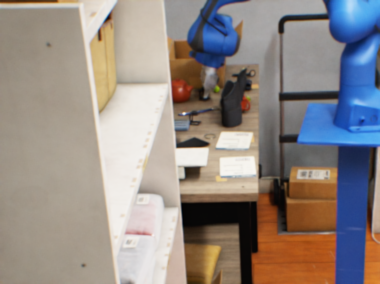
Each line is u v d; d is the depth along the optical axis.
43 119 1.175
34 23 1.110
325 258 3.610
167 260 1.975
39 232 1.264
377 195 3.703
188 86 2.916
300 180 3.751
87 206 1.241
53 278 1.304
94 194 1.231
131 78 2.057
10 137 1.190
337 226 2.734
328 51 3.872
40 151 1.199
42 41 1.121
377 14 2.417
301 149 4.113
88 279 1.304
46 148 1.197
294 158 4.138
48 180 1.221
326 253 3.649
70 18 1.106
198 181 2.324
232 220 2.389
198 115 2.802
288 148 4.112
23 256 1.286
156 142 2.139
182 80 2.921
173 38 3.857
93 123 1.176
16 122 1.178
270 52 3.879
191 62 3.004
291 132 4.070
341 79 2.513
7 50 1.129
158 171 2.179
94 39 1.764
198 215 2.383
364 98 2.501
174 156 2.157
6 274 1.302
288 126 4.055
